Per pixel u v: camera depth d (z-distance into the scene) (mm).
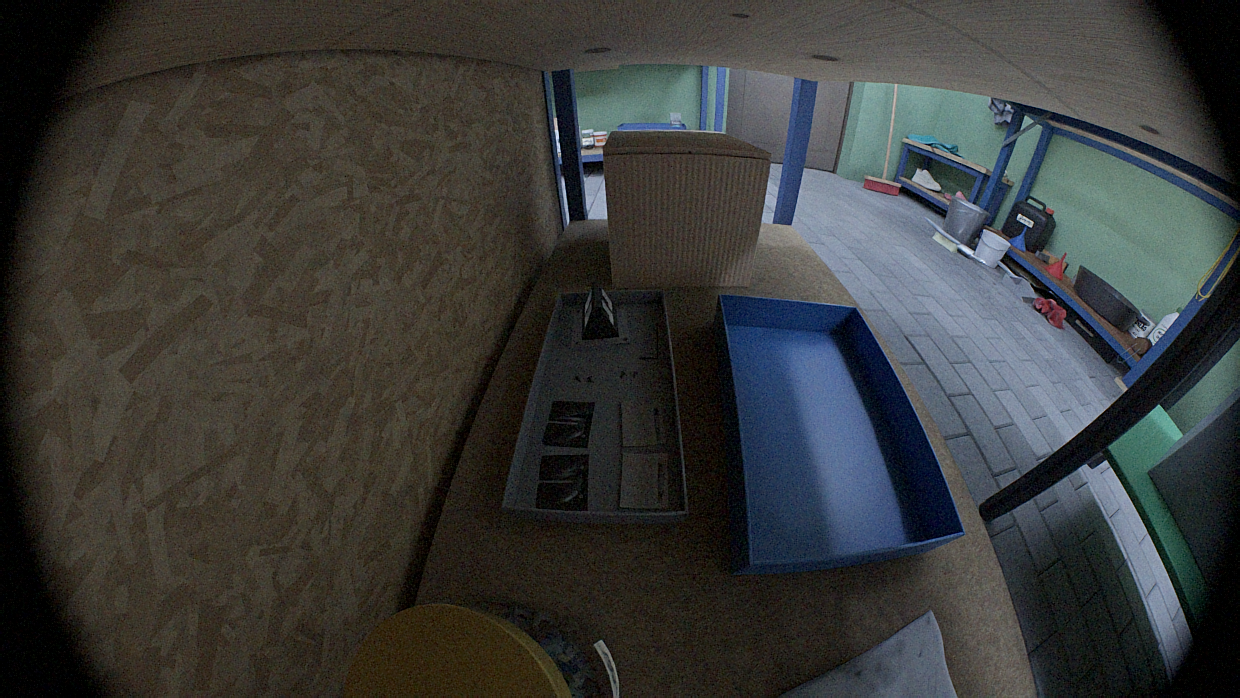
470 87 280
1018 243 876
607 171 360
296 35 59
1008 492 258
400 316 232
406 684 57
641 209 397
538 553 219
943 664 109
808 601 177
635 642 170
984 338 605
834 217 1217
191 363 66
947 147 1344
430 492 262
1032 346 572
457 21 125
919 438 224
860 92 1503
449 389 310
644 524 236
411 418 246
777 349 372
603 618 183
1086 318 537
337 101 126
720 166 353
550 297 474
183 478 56
